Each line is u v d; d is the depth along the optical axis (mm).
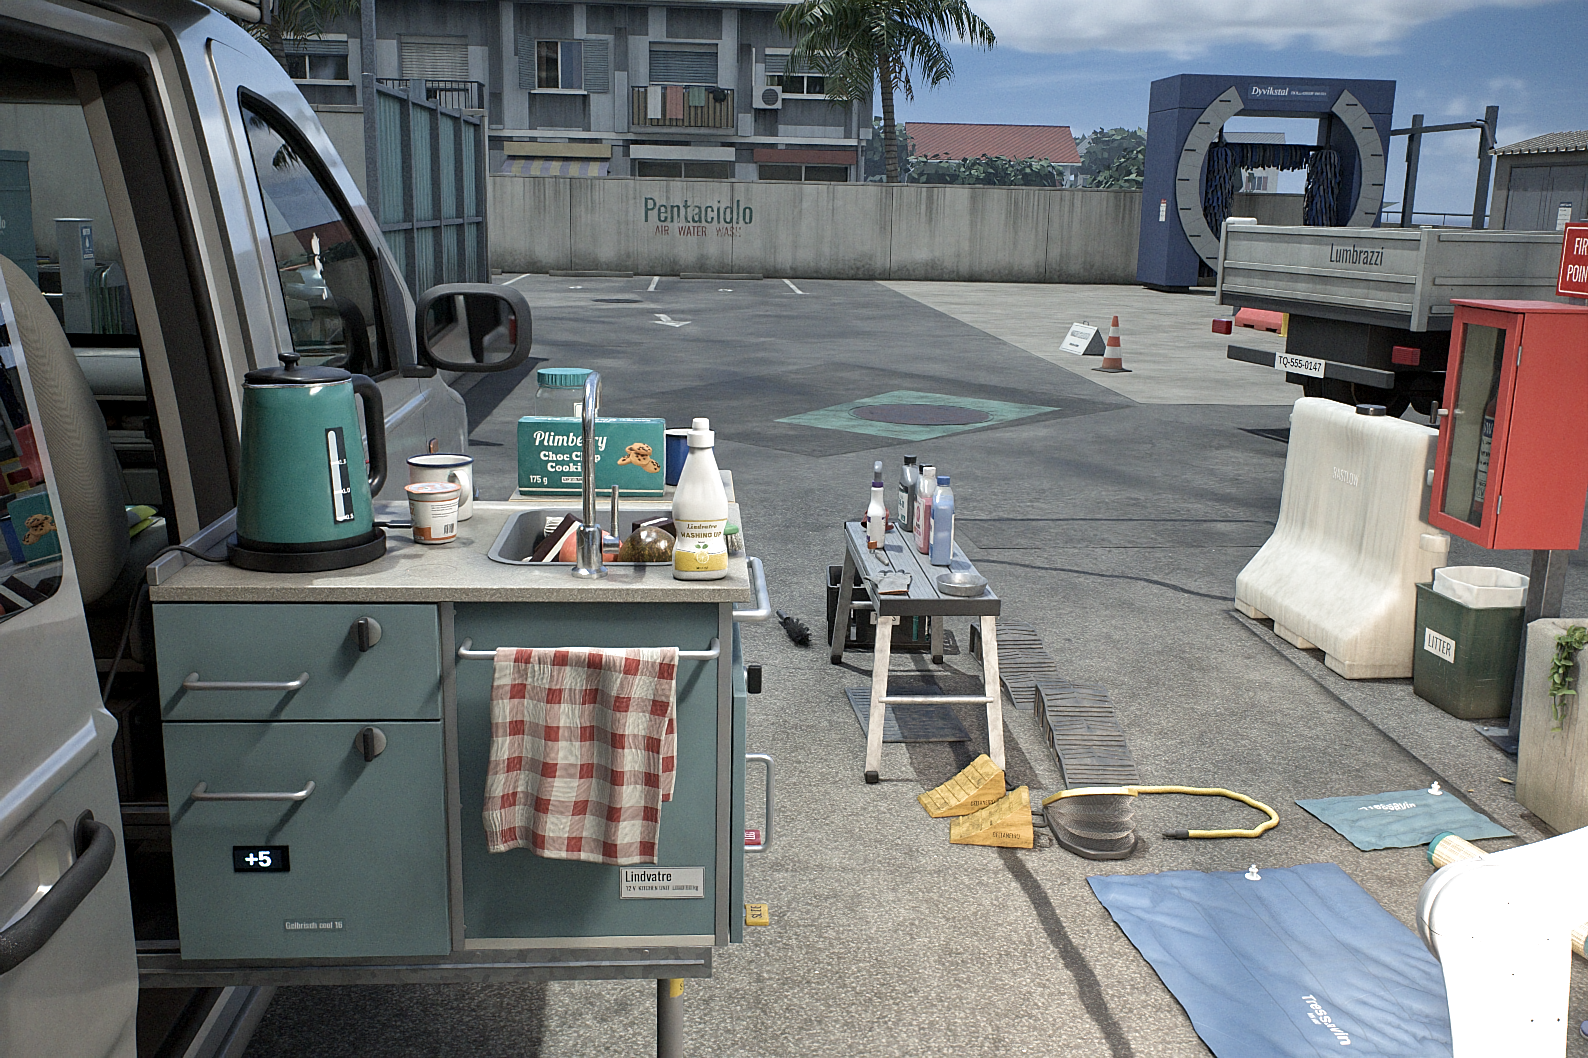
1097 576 6002
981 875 3296
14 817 1059
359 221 2844
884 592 3800
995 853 3410
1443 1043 2635
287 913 1672
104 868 1145
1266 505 7531
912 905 3147
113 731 1240
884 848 3422
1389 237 8377
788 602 5502
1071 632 5201
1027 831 3431
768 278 28488
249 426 1634
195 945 1672
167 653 1592
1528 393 3807
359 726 1627
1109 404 11282
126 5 1818
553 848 1624
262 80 2334
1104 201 28952
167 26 1957
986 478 8104
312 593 1587
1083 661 4871
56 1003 1138
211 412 2057
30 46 1685
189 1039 1879
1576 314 3768
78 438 2120
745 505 7233
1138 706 4442
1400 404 10216
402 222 10093
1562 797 3480
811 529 6738
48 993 1124
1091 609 5505
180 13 2019
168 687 1600
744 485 7740
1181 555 6403
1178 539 6704
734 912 1734
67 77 2519
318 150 2612
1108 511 7288
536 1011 2703
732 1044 2613
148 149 1971
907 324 18367
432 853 1668
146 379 2141
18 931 1017
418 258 10674
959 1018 2714
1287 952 2941
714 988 2797
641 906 1722
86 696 1215
